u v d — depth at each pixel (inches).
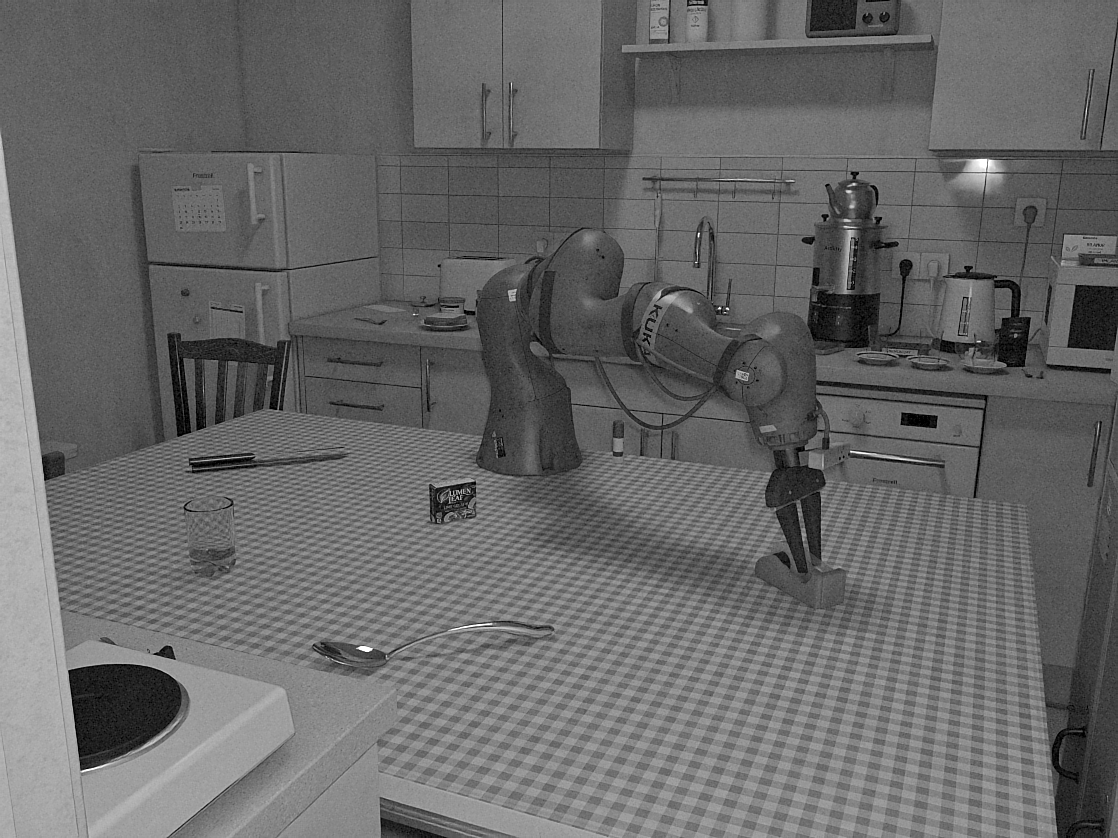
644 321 63.66
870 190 112.93
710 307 63.55
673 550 68.89
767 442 60.63
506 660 53.45
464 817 42.21
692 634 56.60
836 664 53.35
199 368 126.69
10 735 20.02
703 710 48.73
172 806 30.27
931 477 103.55
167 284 133.63
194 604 59.82
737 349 58.63
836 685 51.20
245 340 124.76
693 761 44.56
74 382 128.83
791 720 47.93
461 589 62.28
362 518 74.49
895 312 123.18
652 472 86.28
